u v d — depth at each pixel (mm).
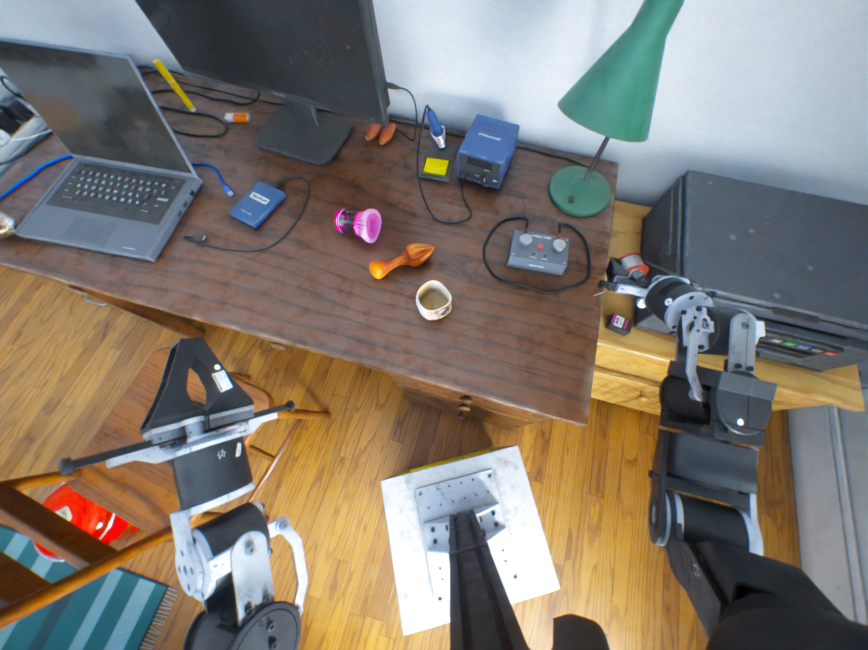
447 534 758
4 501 672
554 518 1196
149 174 792
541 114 798
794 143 708
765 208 702
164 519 802
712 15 564
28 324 1465
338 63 621
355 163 830
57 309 1491
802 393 744
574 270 720
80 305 1499
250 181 809
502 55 705
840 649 155
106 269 720
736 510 331
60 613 1091
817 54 573
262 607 273
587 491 1228
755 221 690
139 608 1096
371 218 700
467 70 752
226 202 786
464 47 711
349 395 1354
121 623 1082
